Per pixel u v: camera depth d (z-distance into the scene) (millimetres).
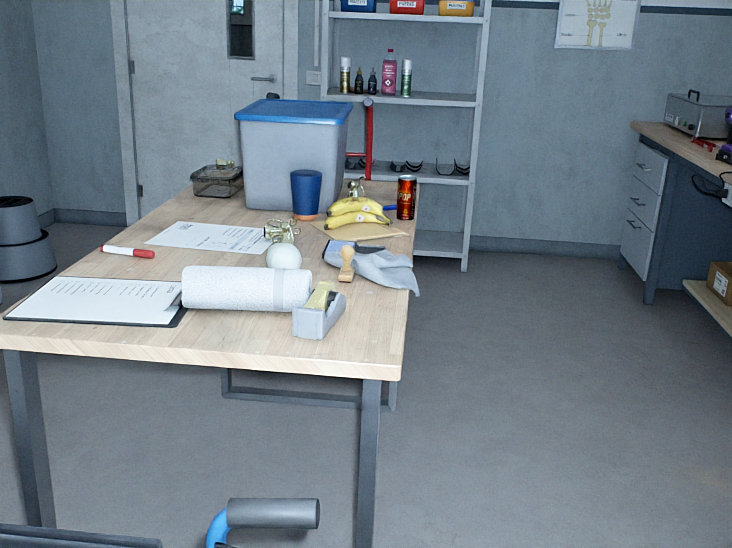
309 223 1970
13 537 697
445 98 4045
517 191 4534
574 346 3349
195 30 4405
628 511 2227
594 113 4332
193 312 1363
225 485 2271
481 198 4572
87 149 4726
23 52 4401
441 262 4426
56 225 4848
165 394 2790
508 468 2416
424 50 4309
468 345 3314
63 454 2395
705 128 3565
